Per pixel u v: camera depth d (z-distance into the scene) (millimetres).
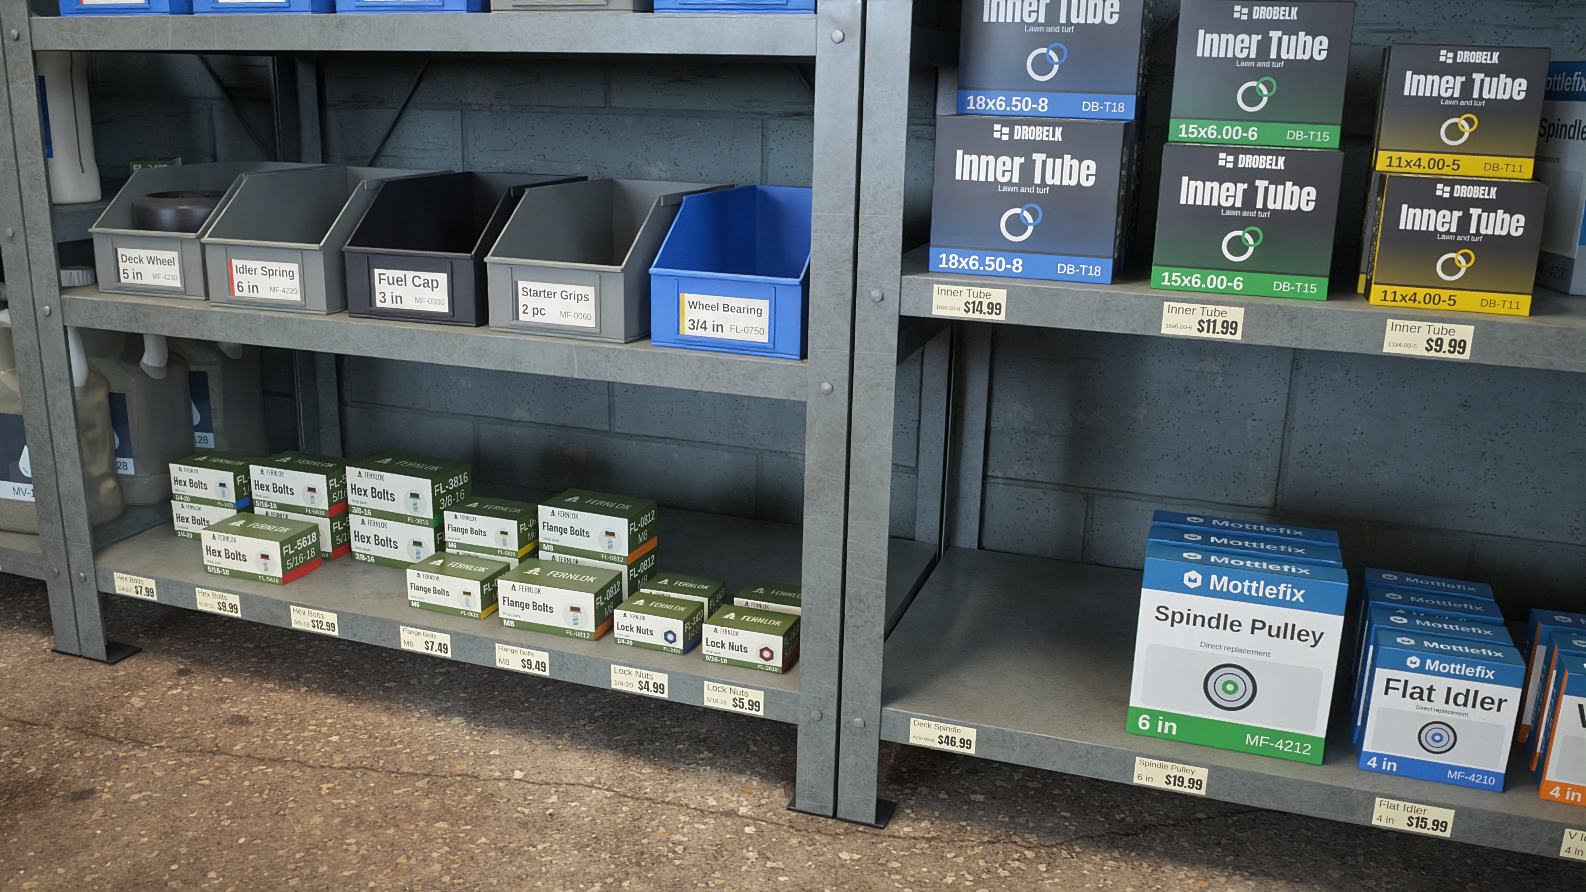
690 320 1126
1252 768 1048
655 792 1221
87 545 1410
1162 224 990
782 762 1281
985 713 1133
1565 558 1339
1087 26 1044
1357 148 1309
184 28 1204
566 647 1244
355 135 1690
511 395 1710
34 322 1355
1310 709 1046
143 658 1465
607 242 1381
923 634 1294
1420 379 1343
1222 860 1130
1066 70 1058
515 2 1124
